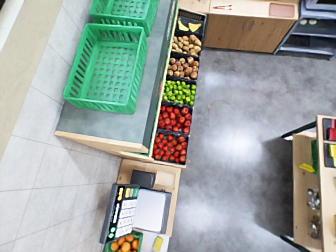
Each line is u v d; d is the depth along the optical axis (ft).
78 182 3.974
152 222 5.602
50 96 2.859
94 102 2.716
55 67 2.879
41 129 2.773
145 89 3.137
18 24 2.208
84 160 4.092
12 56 2.189
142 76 3.208
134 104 3.013
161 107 7.123
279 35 8.851
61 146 3.271
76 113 3.110
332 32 8.512
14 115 2.316
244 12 8.081
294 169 7.658
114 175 6.042
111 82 3.221
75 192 3.912
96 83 3.222
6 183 2.334
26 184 2.640
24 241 2.744
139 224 5.613
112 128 2.991
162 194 5.797
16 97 2.309
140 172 5.802
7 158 2.302
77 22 3.241
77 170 3.874
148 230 5.537
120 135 2.949
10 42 2.144
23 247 2.741
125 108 2.769
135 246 5.712
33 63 2.483
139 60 3.031
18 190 2.522
